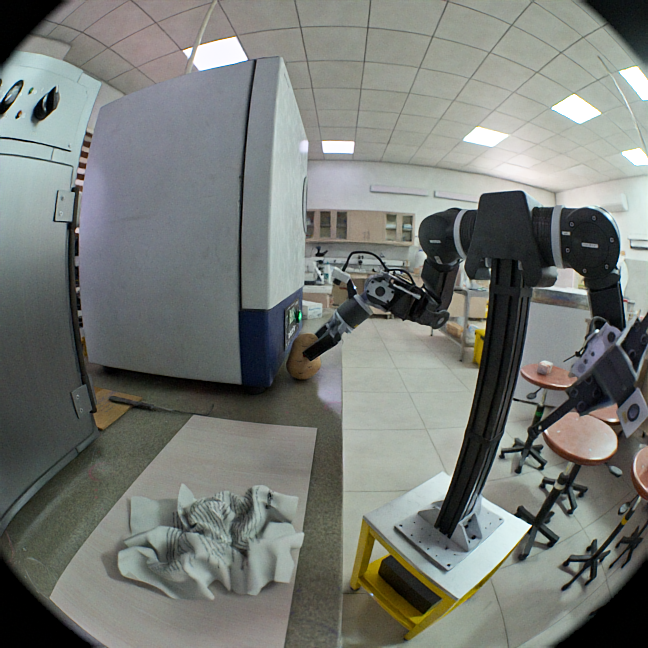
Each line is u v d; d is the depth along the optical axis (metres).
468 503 0.491
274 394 0.543
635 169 2.162
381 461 1.516
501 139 3.549
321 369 0.683
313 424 0.443
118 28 0.962
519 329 0.426
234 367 0.509
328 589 0.163
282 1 1.293
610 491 0.754
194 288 0.487
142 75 1.991
